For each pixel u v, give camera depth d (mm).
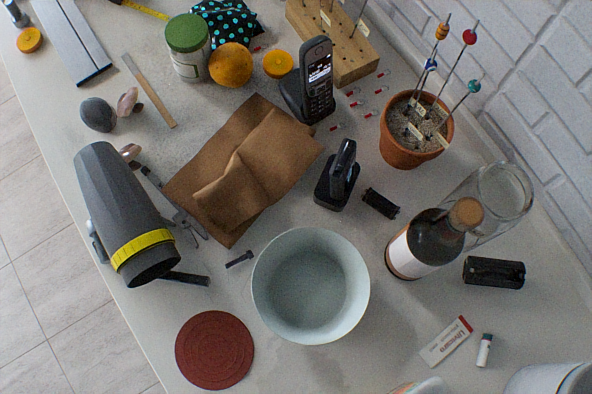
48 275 1574
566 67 511
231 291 680
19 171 1688
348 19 772
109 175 621
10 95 1785
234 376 642
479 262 656
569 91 527
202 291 679
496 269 684
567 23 473
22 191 1664
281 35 810
